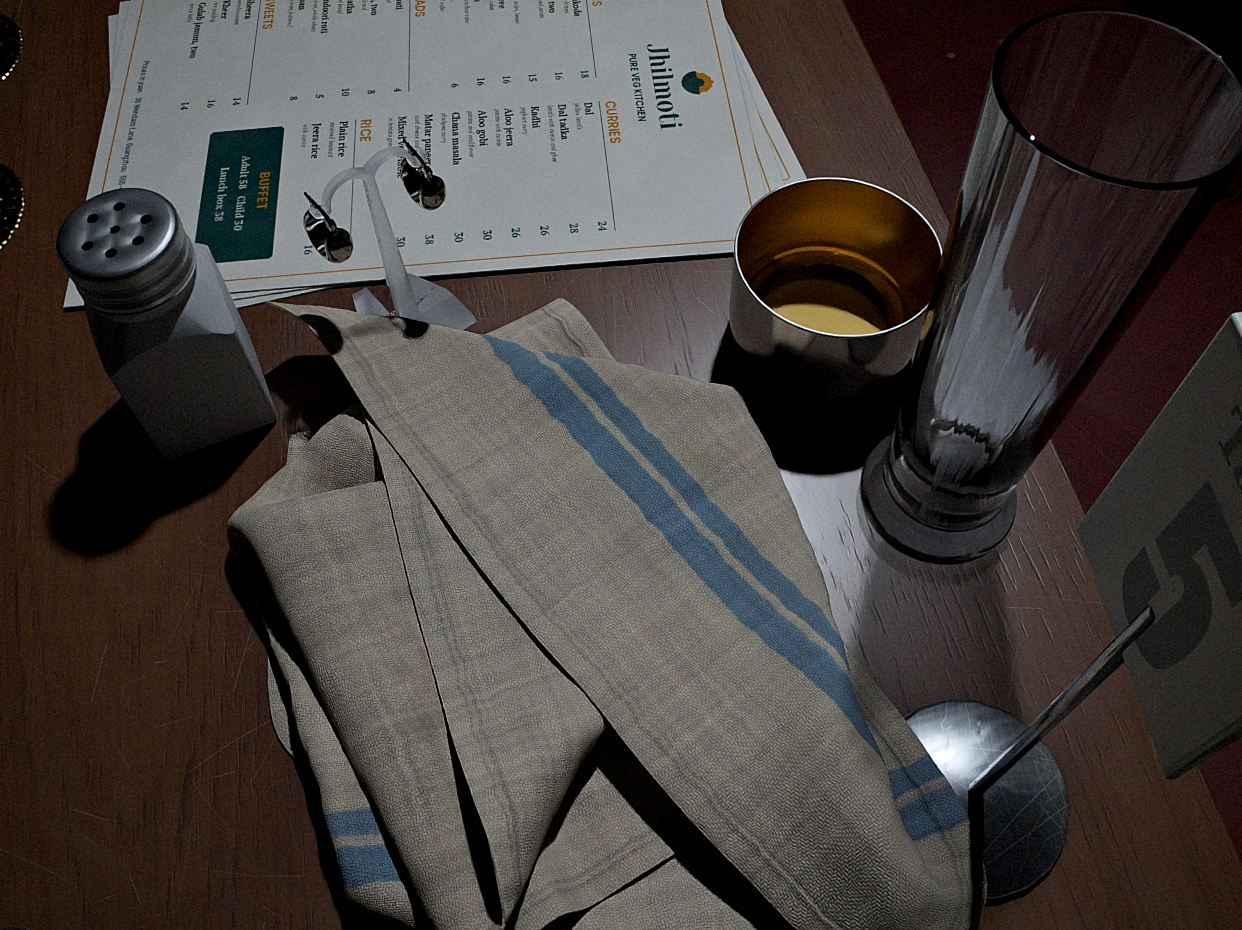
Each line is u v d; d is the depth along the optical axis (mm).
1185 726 217
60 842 348
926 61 972
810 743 333
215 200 484
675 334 448
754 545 382
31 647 382
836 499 410
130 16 550
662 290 460
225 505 410
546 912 318
